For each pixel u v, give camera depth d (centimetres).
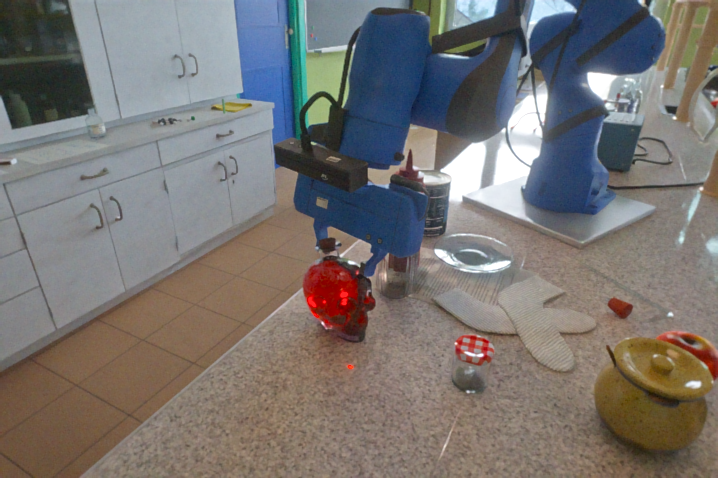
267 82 367.1
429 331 64.6
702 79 177.8
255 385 55.2
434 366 58.3
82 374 178.8
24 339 179.3
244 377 56.4
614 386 46.6
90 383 174.6
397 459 46.3
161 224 225.9
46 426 156.7
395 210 54.3
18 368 181.6
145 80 225.3
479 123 54.7
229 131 252.8
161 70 232.0
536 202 101.3
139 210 212.9
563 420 50.8
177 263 248.7
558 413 51.7
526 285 74.5
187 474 44.7
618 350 47.7
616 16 79.4
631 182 120.0
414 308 69.5
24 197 168.0
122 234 207.7
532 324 64.9
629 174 125.8
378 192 55.7
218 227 265.1
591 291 73.9
